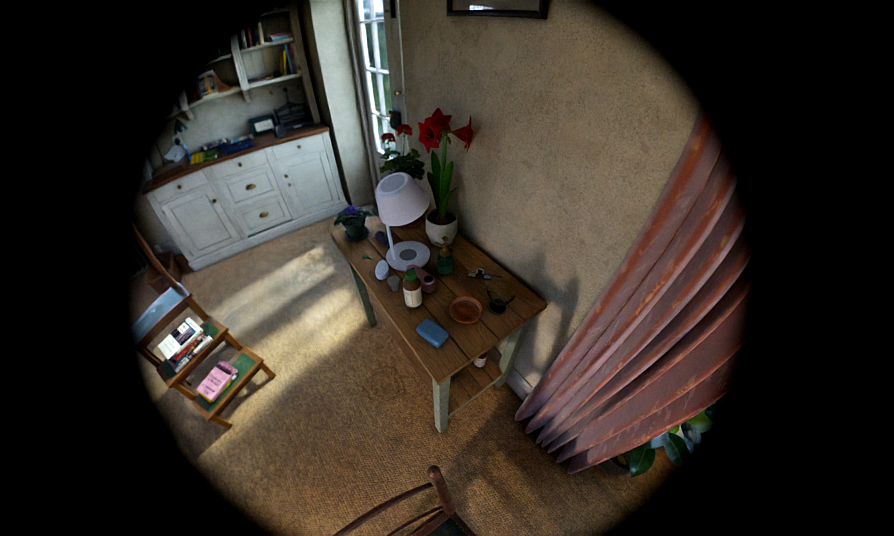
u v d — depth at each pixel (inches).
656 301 24.03
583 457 43.73
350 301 78.80
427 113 44.41
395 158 45.18
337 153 98.22
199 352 49.40
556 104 26.18
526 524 42.39
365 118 91.37
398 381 62.18
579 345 30.76
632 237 25.76
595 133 24.36
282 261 91.15
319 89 85.19
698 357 21.12
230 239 90.70
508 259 43.64
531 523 42.45
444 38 33.71
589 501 44.13
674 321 22.44
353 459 50.61
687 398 23.00
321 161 94.70
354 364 65.12
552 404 40.09
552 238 34.51
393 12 55.47
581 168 27.22
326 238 99.65
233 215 86.99
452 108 39.02
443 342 34.38
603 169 25.32
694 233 16.00
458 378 54.41
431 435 54.02
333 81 80.18
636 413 27.97
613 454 33.63
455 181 46.40
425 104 43.74
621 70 19.78
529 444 52.31
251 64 75.50
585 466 41.30
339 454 51.17
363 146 99.36
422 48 38.00
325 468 49.22
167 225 74.93
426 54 37.96
